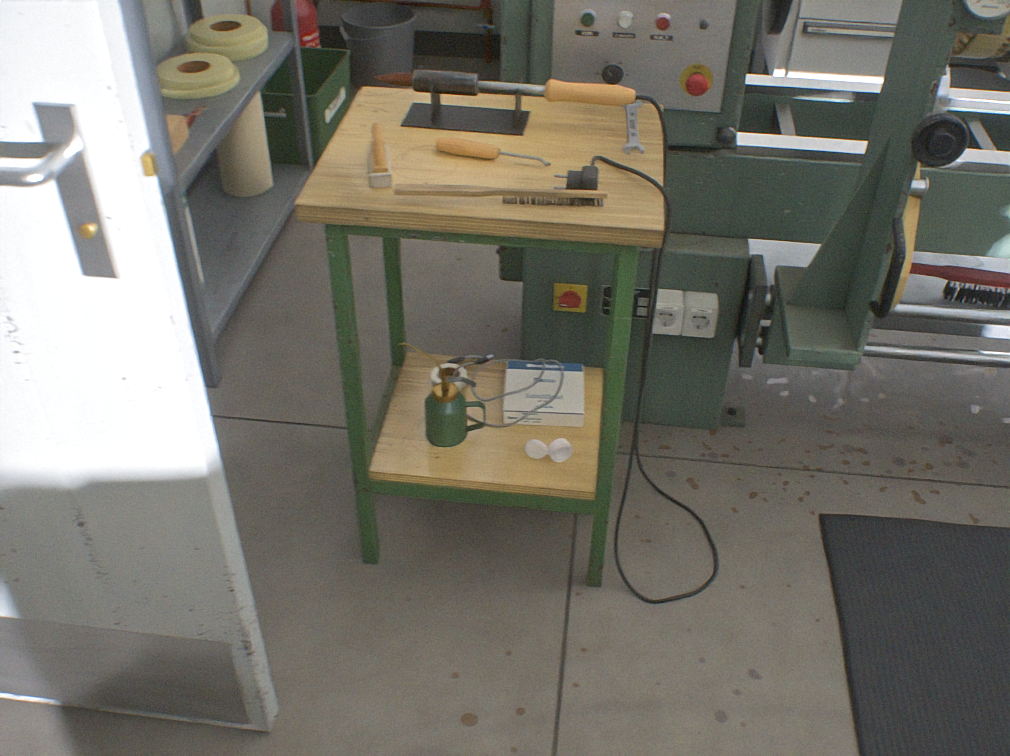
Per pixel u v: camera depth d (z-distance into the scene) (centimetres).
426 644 180.1
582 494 176.1
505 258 213.3
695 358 213.9
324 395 233.6
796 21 325.4
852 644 180.6
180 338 115.5
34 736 164.3
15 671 162.1
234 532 139.2
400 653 178.5
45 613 150.8
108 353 116.2
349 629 182.4
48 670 160.6
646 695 172.4
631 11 172.7
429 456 181.9
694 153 191.8
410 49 362.2
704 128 185.7
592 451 183.5
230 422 225.8
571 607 187.0
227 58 246.6
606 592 189.8
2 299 113.0
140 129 101.1
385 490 181.1
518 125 162.0
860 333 170.9
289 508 205.5
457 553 196.9
